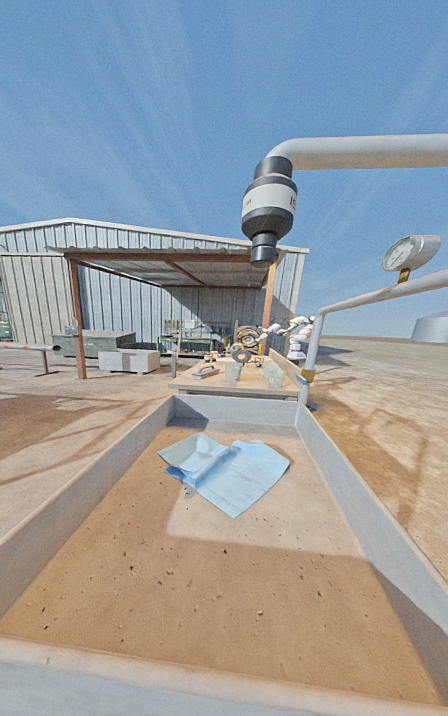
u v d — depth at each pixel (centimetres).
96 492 37.2
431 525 89.3
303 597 26.1
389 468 126.8
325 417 200.7
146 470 48.1
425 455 142.4
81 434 152.1
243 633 22.8
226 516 37.0
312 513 38.3
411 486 112.2
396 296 33.5
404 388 326.5
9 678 15.3
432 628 20.4
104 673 14.3
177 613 24.2
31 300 585.5
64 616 23.6
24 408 194.1
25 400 214.2
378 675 20.3
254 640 22.3
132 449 48.8
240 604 25.2
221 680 14.2
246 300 550.0
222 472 47.8
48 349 307.6
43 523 27.0
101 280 568.9
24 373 327.5
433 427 187.7
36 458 123.2
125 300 577.8
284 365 125.6
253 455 54.5
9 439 142.0
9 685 15.6
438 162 18.2
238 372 92.0
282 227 19.4
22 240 558.4
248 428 70.8
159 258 249.1
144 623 23.2
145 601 25.1
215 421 75.2
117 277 562.9
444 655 19.1
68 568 28.2
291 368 107.2
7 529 80.4
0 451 128.5
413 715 13.1
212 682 14.1
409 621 22.9
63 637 22.0
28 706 16.3
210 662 20.7
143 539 32.4
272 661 20.9
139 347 611.5
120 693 14.5
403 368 535.1
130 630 22.7
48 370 328.0
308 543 32.8
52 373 334.6
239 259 241.8
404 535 25.1
